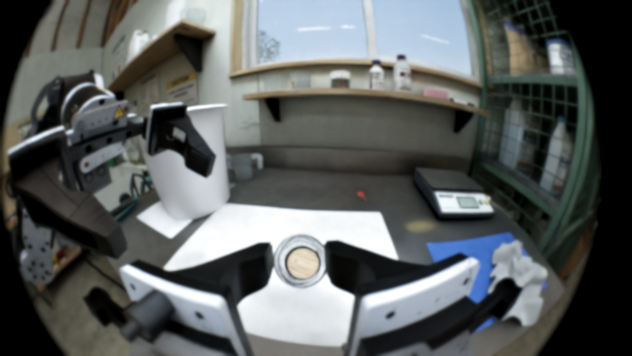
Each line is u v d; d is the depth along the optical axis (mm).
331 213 391
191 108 276
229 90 642
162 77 692
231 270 64
